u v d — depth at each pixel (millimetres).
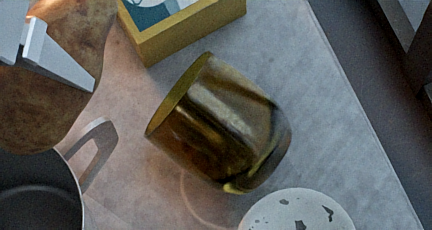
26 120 572
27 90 564
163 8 751
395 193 772
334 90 793
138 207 777
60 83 567
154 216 775
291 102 792
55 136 583
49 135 580
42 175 756
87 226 674
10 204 779
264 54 802
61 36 562
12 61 489
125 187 782
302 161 781
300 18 808
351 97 792
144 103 797
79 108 583
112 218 776
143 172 784
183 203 777
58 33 561
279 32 806
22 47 499
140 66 804
